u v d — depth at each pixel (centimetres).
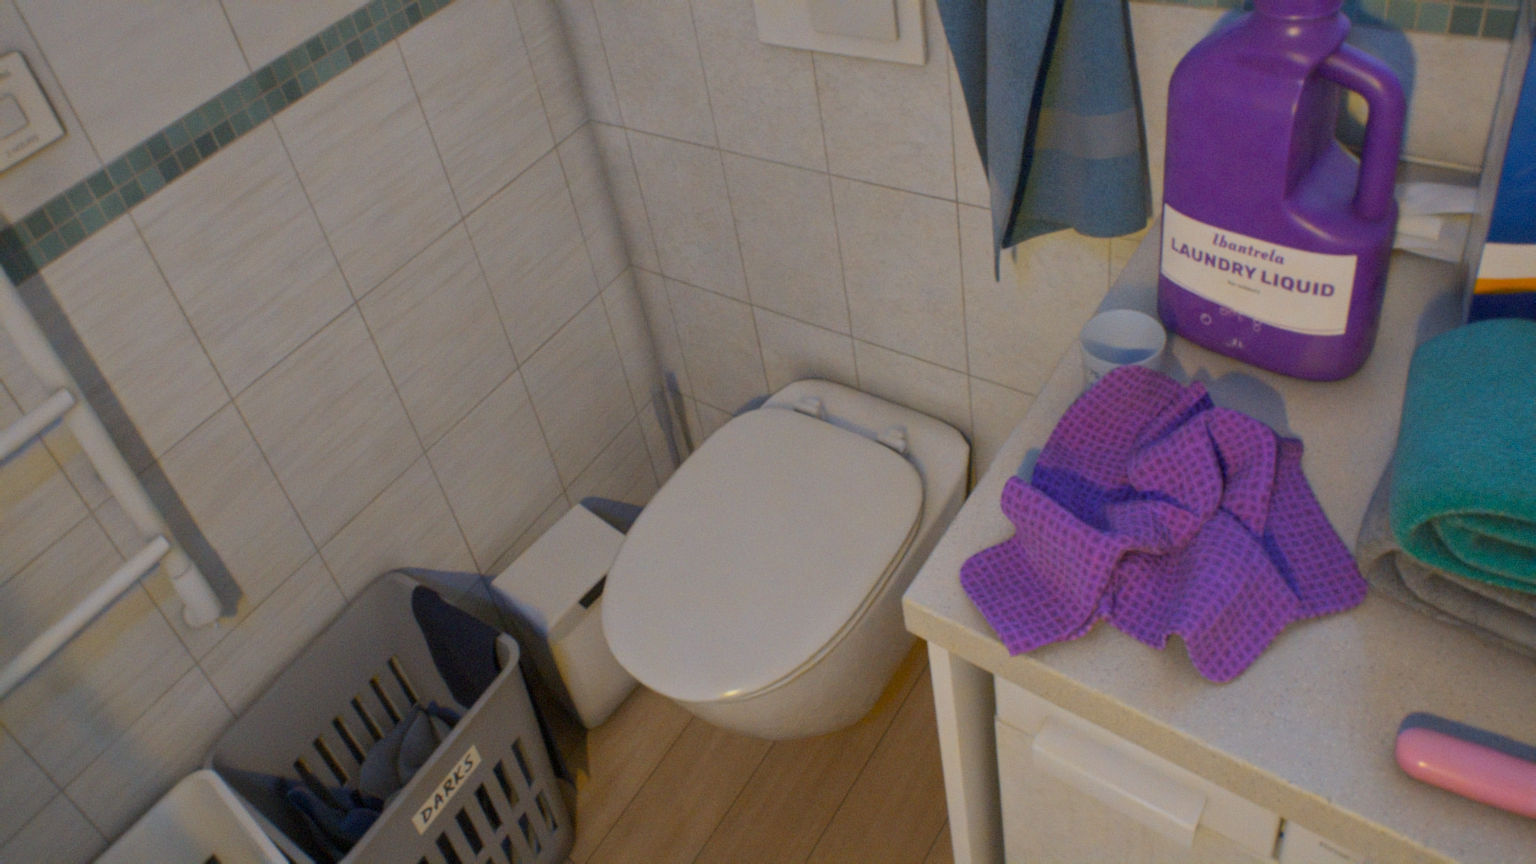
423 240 154.8
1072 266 130.3
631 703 187.2
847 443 152.7
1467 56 91.9
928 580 76.5
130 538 131.5
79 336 121.3
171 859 142.6
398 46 144.5
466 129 156.1
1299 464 76.8
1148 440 78.8
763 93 146.8
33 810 129.6
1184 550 71.6
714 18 145.0
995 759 94.4
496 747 147.1
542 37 163.1
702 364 192.9
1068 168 113.4
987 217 134.2
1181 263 84.6
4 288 107.4
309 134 137.5
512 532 182.9
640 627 136.9
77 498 125.3
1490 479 59.3
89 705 132.1
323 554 154.2
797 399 169.5
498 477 177.3
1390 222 75.6
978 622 73.1
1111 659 69.2
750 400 189.5
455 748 140.2
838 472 148.8
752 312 175.1
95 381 123.9
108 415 125.9
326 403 148.7
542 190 170.1
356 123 142.3
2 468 118.0
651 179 172.8
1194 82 76.6
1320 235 75.3
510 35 158.4
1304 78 71.4
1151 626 69.9
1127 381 79.5
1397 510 62.7
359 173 144.4
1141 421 82.0
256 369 139.4
